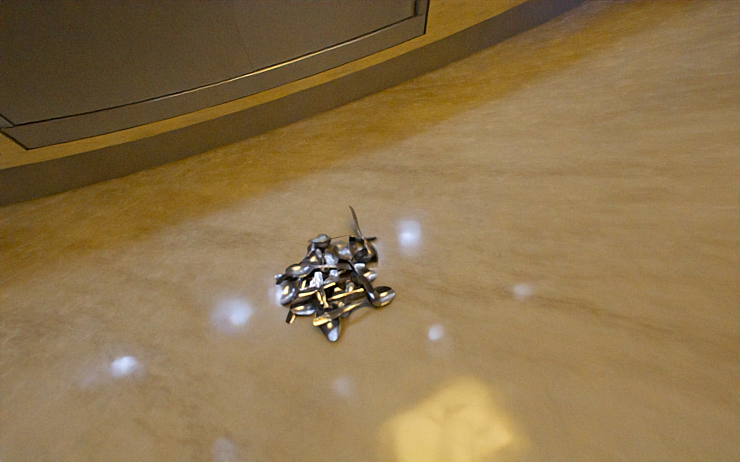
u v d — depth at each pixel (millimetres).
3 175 744
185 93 721
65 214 696
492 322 290
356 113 858
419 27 852
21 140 682
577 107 581
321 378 282
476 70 893
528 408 234
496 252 356
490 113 654
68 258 548
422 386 258
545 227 370
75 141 709
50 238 618
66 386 341
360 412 253
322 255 396
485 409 238
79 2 576
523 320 286
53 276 512
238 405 280
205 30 658
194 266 459
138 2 598
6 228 685
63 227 647
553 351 261
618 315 276
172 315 388
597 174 425
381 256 391
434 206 449
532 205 405
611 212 368
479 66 913
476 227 395
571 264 323
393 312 321
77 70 633
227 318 364
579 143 491
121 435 286
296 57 796
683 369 241
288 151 747
